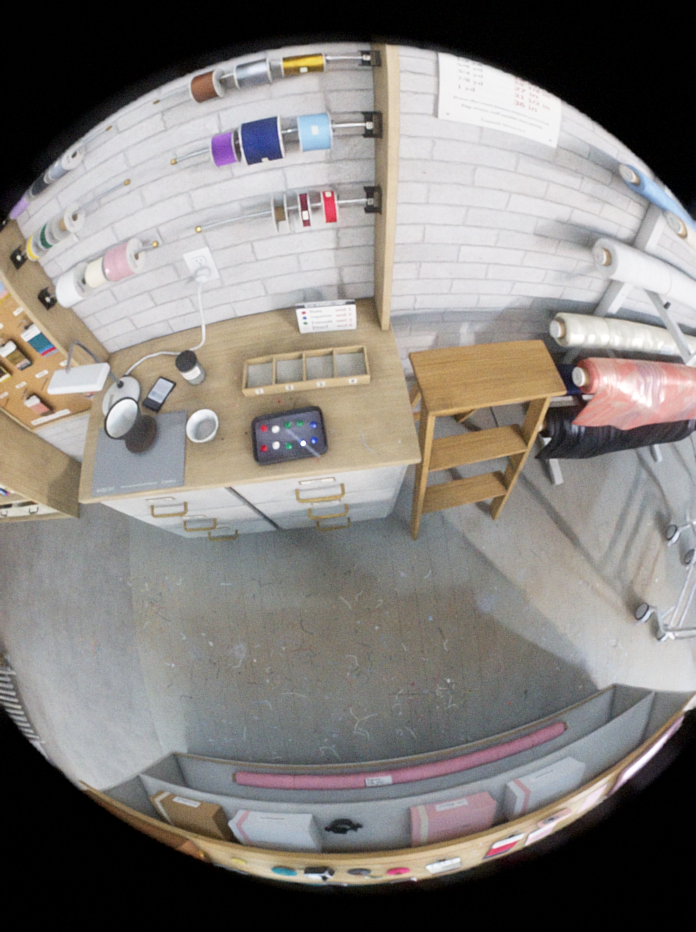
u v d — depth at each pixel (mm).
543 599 1441
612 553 1479
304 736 1279
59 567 1552
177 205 578
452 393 883
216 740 1260
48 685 1269
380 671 1384
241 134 375
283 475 825
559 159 468
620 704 1016
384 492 1121
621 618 1354
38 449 1331
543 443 1668
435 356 921
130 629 1450
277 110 396
